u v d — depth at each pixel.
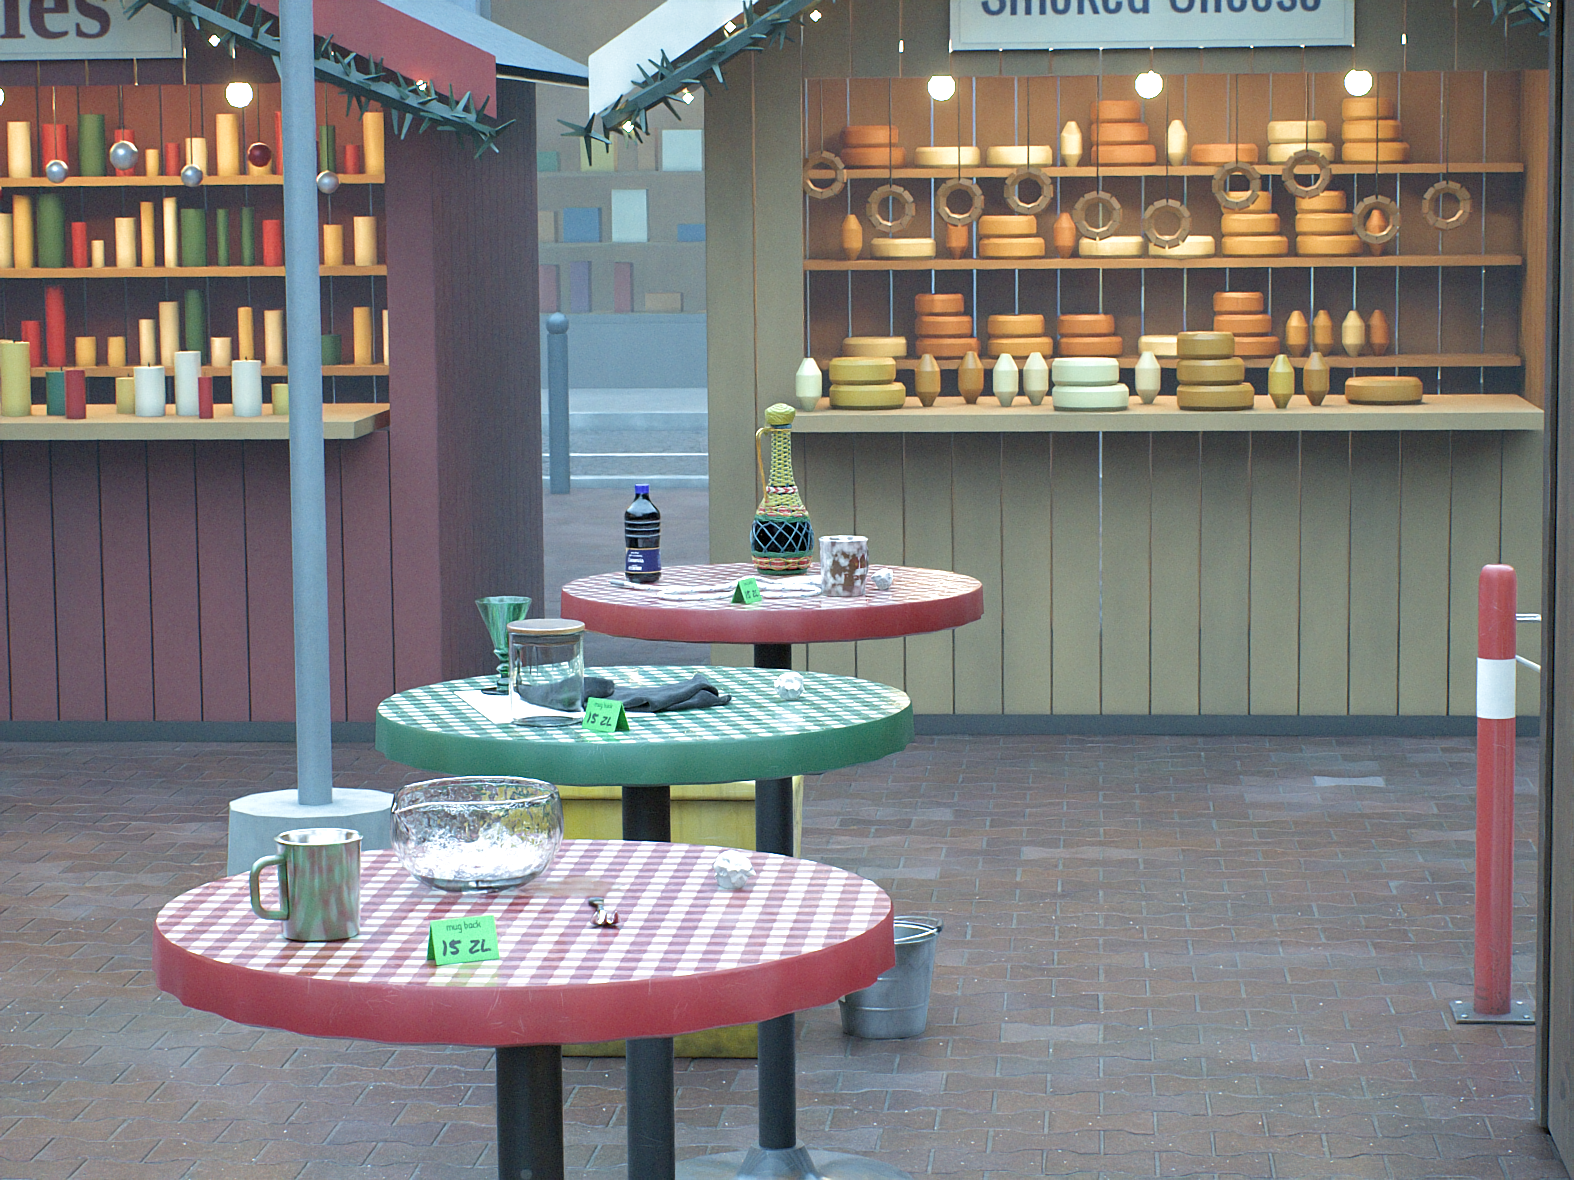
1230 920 8.617
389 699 4.954
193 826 9.976
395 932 3.454
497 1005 3.221
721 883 3.649
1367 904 8.781
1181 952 8.271
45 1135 6.807
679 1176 6.400
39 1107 7.013
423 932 3.452
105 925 8.684
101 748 11.323
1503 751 7.543
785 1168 6.301
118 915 8.797
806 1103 6.985
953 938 8.448
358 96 10.631
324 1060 7.361
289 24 8.326
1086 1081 7.128
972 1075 7.183
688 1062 7.308
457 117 10.575
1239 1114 6.872
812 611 5.899
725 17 10.751
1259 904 8.798
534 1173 3.569
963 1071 7.218
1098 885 9.041
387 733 4.775
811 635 5.902
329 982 3.255
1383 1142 6.666
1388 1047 7.377
